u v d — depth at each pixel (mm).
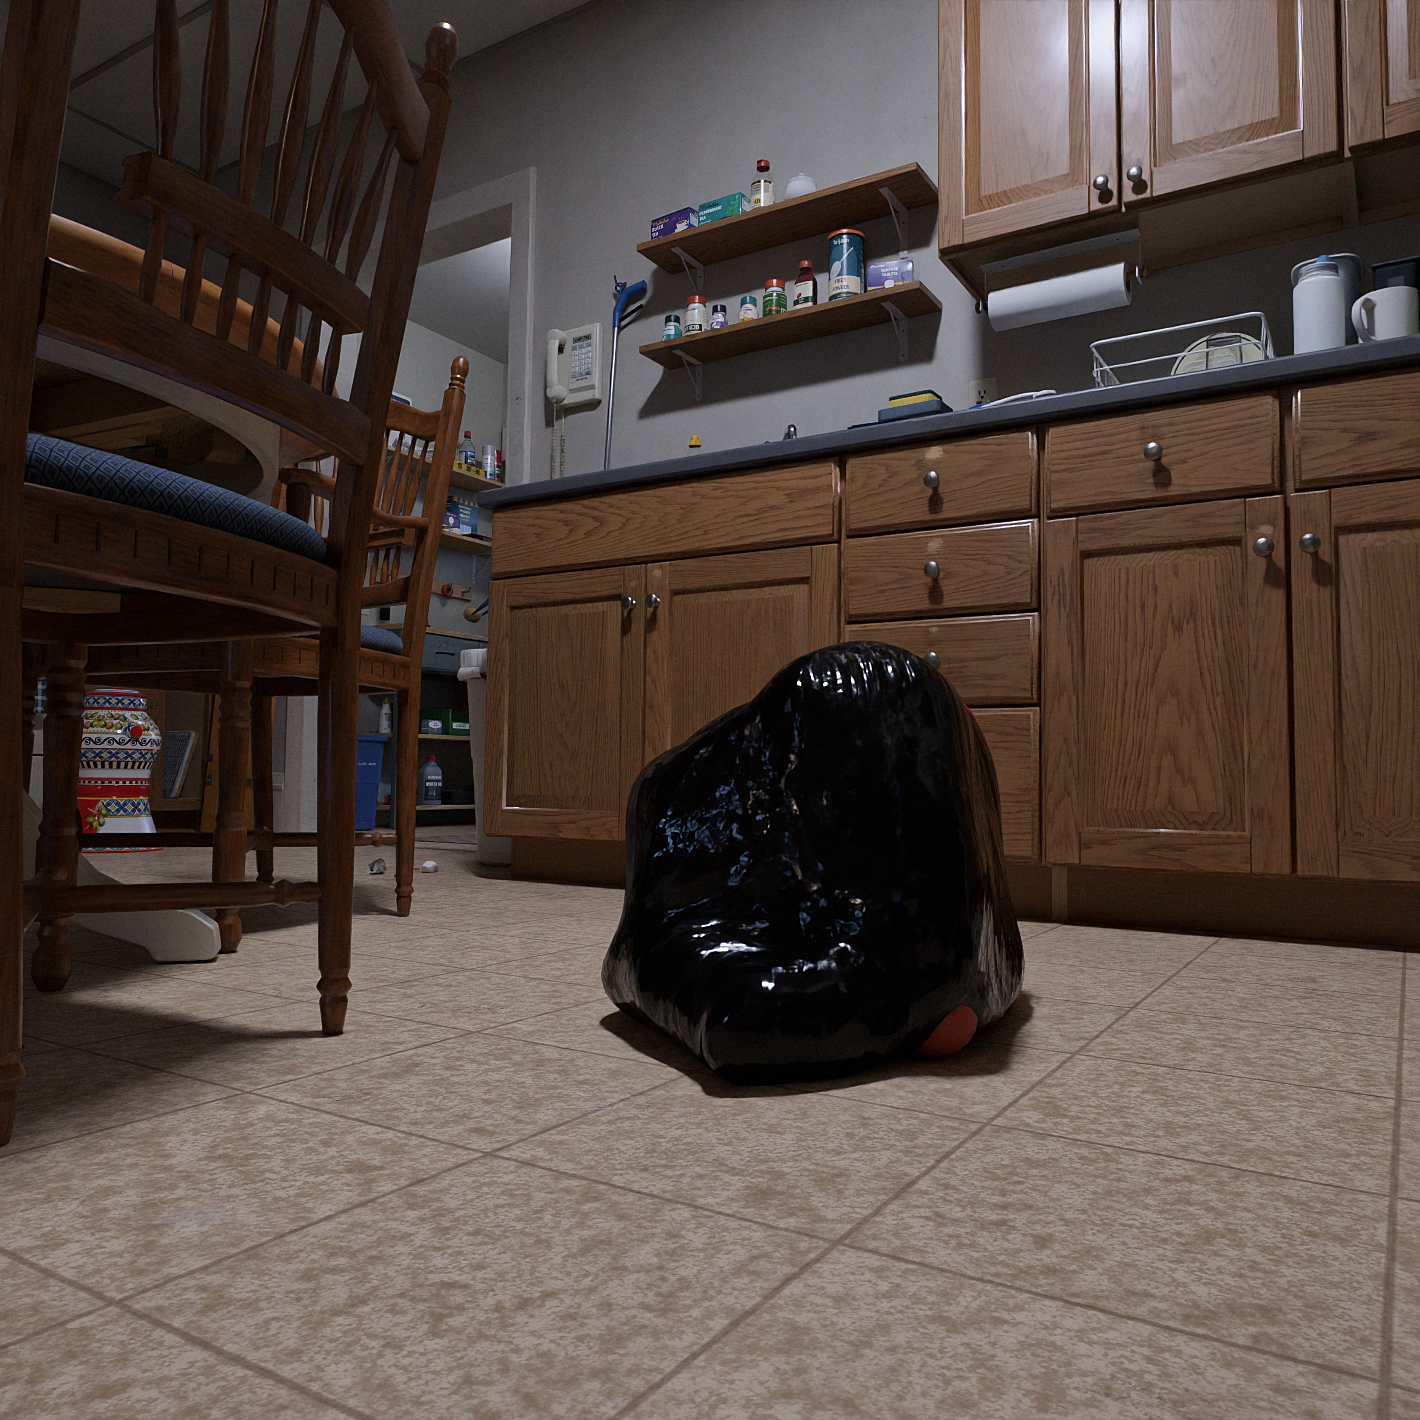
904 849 968
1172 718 1816
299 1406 436
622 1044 1031
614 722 2422
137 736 3335
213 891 1018
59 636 1253
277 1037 1040
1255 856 1739
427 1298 528
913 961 954
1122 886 1944
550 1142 754
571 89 3419
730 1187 675
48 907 959
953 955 961
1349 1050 1044
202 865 2902
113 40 3589
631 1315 514
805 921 975
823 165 2934
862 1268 566
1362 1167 725
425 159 1115
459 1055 983
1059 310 2357
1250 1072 960
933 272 2751
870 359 2828
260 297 920
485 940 1662
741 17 3101
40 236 754
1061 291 2335
